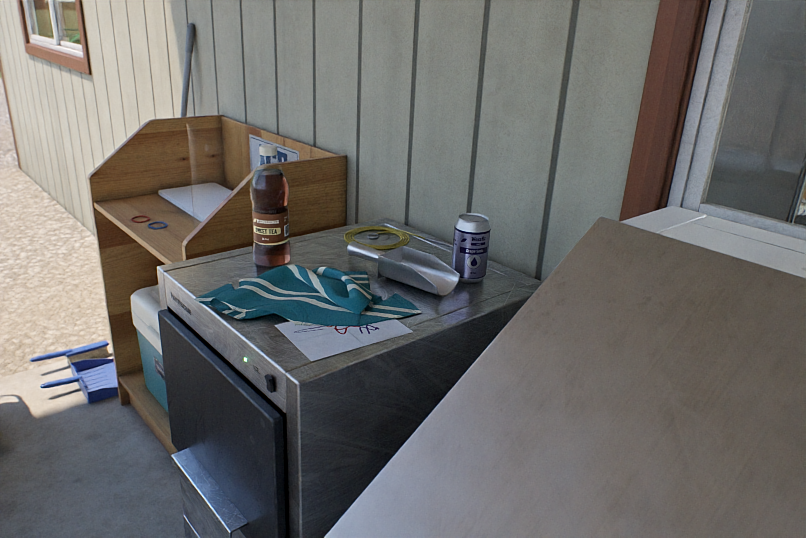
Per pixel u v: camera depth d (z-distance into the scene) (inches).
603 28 41.77
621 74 41.50
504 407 28.02
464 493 26.05
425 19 53.88
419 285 44.10
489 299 44.28
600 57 42.37
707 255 29.22
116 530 69.27
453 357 41.59
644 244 31.07
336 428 36.49
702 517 22.08
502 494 25.40
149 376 83.25
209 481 44.79
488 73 49.92
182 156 84.47
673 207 39.10
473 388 29.32
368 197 65.43
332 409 35.78
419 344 38.92
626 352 27.50
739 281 27.68
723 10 36.34
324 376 34.56
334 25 63.64
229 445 41.09
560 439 26.00
